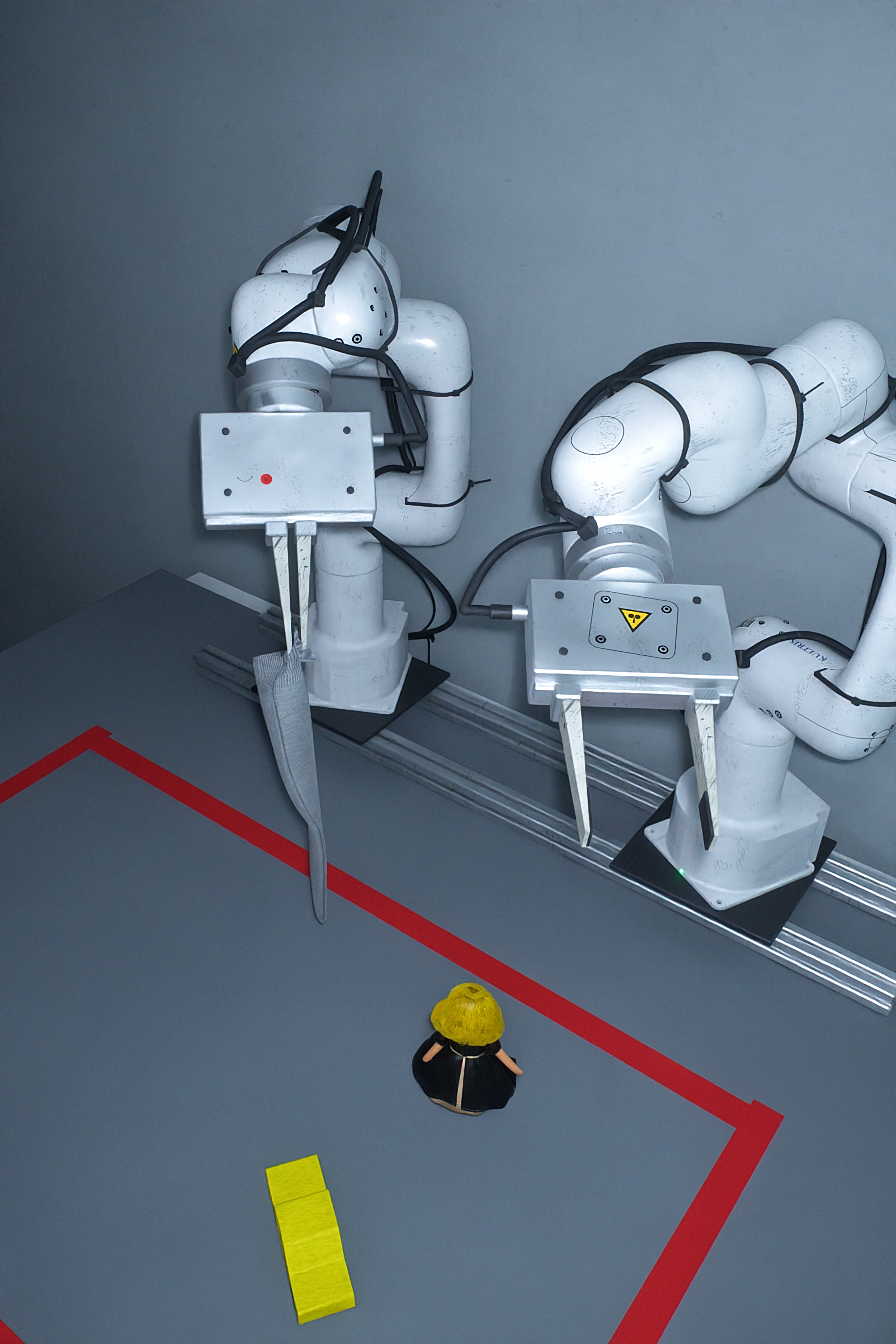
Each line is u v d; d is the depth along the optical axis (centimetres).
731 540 120.5
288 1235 85.5
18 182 159.7
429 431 120.2
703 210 106.1
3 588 215.3
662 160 106.2
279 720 88.2
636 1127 98.1
